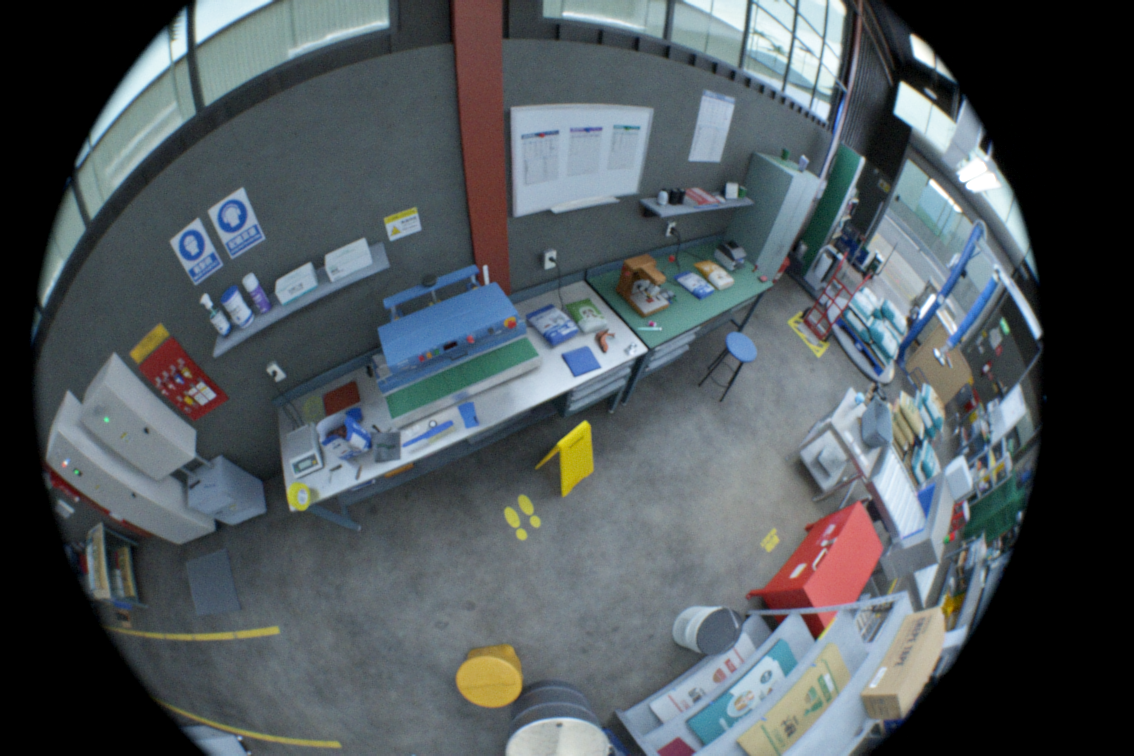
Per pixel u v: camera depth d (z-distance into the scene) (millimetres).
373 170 1107
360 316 1642
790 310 3449
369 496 2010
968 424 2173
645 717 1134
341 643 1447
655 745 767
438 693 1331
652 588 1818
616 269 2381
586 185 1705
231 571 1536
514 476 2302
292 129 753
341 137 911
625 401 2565
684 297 2243
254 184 811
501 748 1072
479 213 1532
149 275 636
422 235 1494
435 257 1635
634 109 1381
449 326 1395
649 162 1766
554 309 2053
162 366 917
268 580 1603
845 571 1145
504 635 1641
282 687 1030
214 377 1247
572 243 2045
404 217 1365
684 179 2012
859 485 2066
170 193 520
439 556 1942
